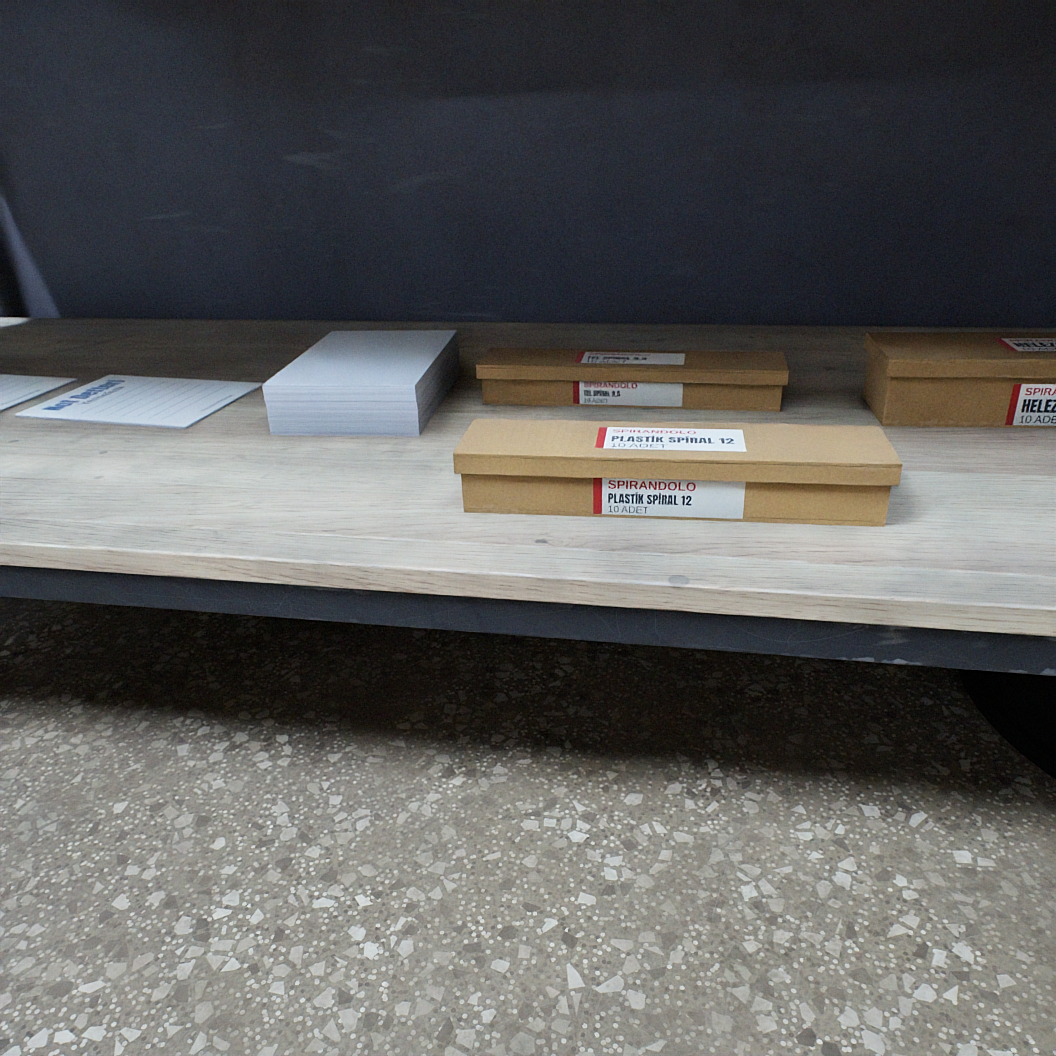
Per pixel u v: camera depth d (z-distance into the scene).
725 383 0.847
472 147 1.184
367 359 0.891
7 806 0.738
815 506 0.625
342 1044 0.541
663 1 1.068
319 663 0.911
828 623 0.559
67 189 1.316
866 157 1.103
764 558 0.589
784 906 0.622
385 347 0.932
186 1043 0.545
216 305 1.356
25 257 1.379
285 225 1.279
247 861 0.675
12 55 1.242
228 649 0.940
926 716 0.803
